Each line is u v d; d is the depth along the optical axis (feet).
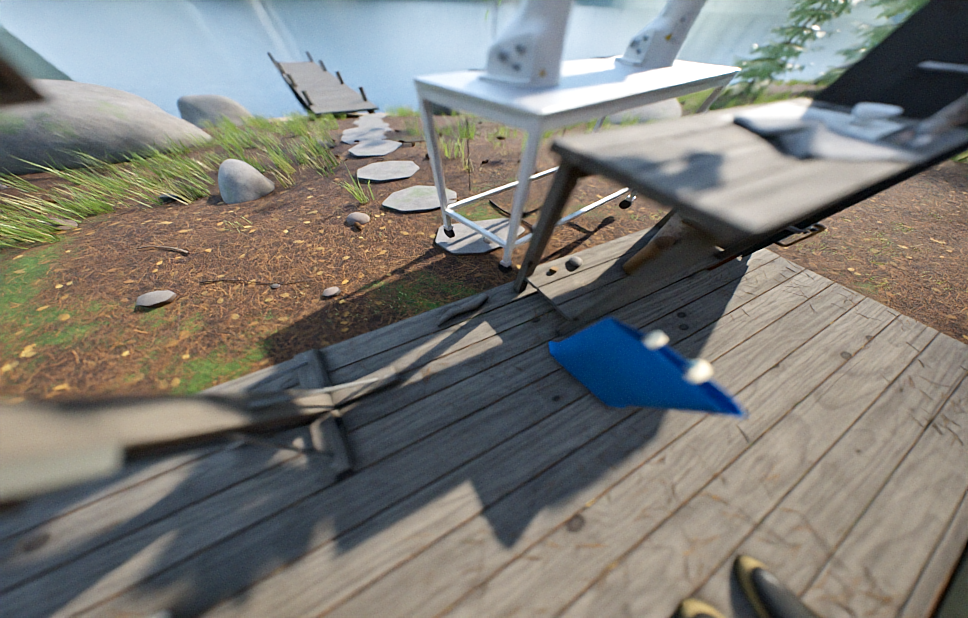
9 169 5.987
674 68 2.306
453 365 2.517
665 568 1.649
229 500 1.807
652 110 10.354
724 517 1.822
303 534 1.704
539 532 1.745
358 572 1.600
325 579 1.578
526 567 1.636
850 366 2.630
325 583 1.567
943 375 2.594
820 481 1.979
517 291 3.119
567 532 1.749
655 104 10.558
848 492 1.938
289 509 1.784
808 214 2.161
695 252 1.039
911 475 2.022
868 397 2.423
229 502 1.800
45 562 1.592
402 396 2.309
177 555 1.626
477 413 2.231
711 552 1.703
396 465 1.968
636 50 2.321
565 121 1.480
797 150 1.151
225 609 1.491
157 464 1.932
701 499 1.885
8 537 1.661
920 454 2.121
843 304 3.189
